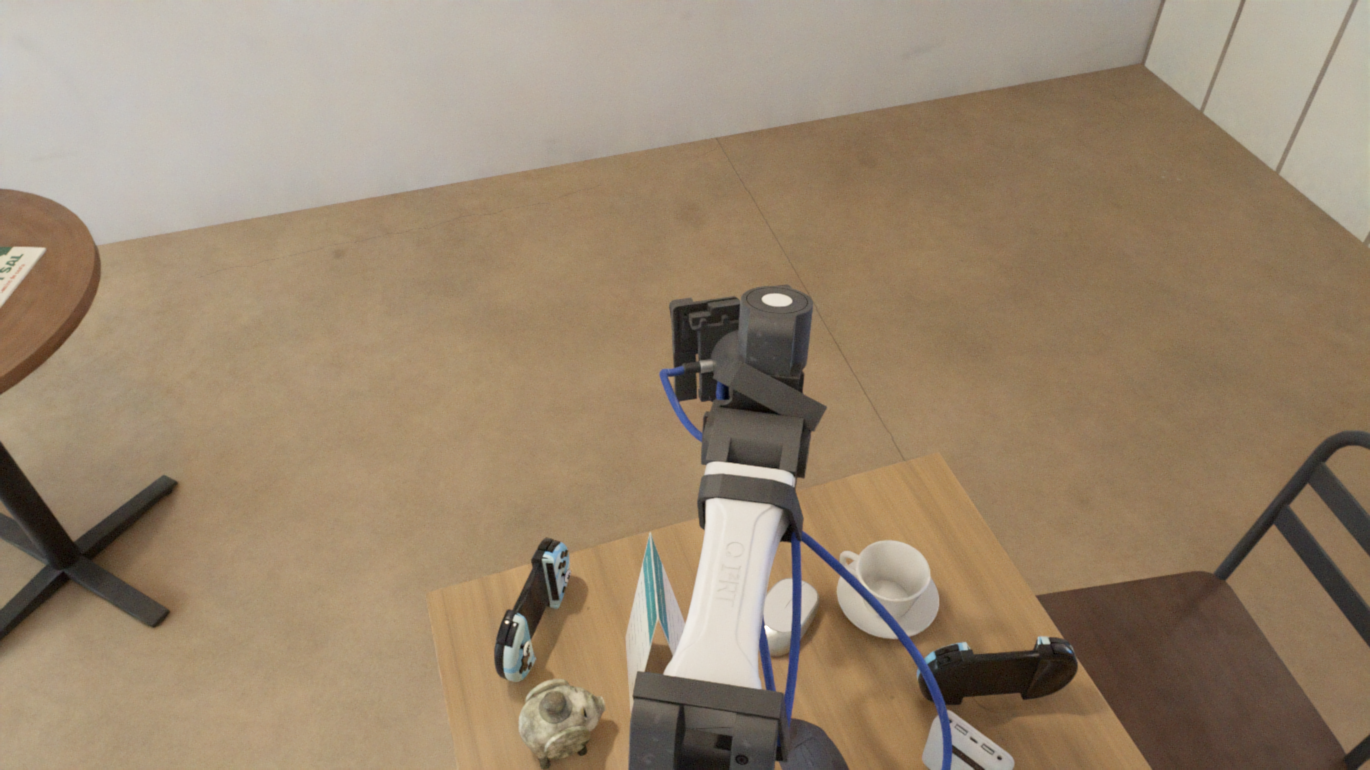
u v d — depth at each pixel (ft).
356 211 10.196
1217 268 9.341
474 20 9.428
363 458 7.942
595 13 9.704
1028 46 11.342
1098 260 9.452
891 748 3.701
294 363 8.695
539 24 9.625
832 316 8.983
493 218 10.073
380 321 9.046
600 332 8.894
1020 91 11.556
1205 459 7.781
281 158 9.813
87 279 5.647
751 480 2.451
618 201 10.232
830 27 10.499
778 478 2.466
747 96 10.778
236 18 8.841
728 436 2.547
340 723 6.423
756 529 2.389
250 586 7.143
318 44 9.183
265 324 9.047
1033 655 3.620
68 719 6.475
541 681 3.910
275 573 7.215
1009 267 9.405
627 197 10.277
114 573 7.240
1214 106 10.989
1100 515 7.434
